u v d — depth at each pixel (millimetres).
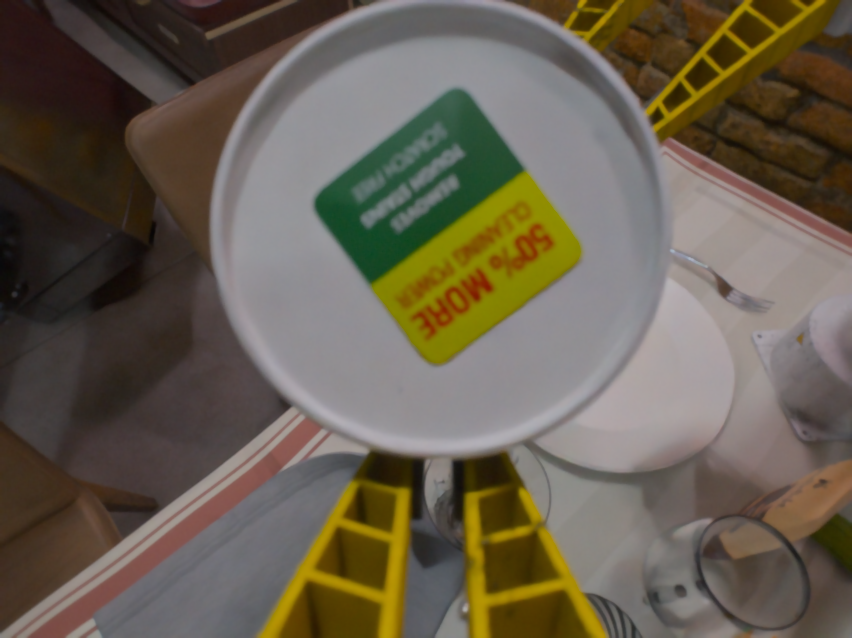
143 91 2115
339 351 79
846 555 446
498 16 74
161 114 678
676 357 572
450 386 78
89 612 445
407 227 77
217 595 451
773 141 1200
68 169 1192
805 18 148
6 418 1353
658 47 1266
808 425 531
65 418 1352
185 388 1397
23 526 754
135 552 470
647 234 76
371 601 63
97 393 1390
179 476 1269
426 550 470
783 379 543
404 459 89
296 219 78
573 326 77
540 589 64
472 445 77
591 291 77
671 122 149
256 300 79
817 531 460
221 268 77
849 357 487
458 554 455
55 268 1324
